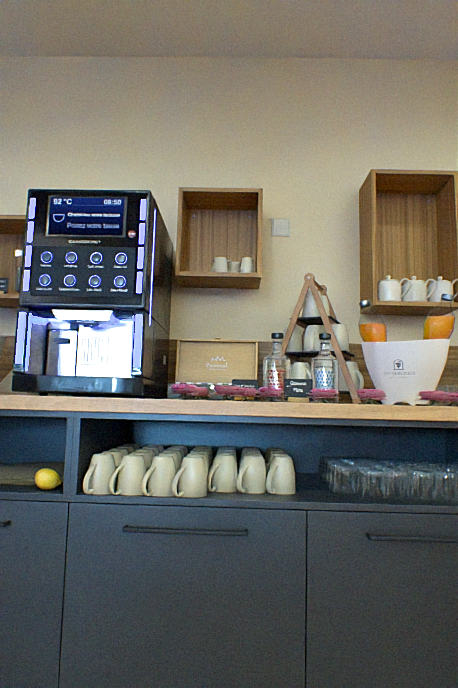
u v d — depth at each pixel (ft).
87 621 4.252
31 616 4.268
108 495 4.406
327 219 7.132
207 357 6.375
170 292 6.742
